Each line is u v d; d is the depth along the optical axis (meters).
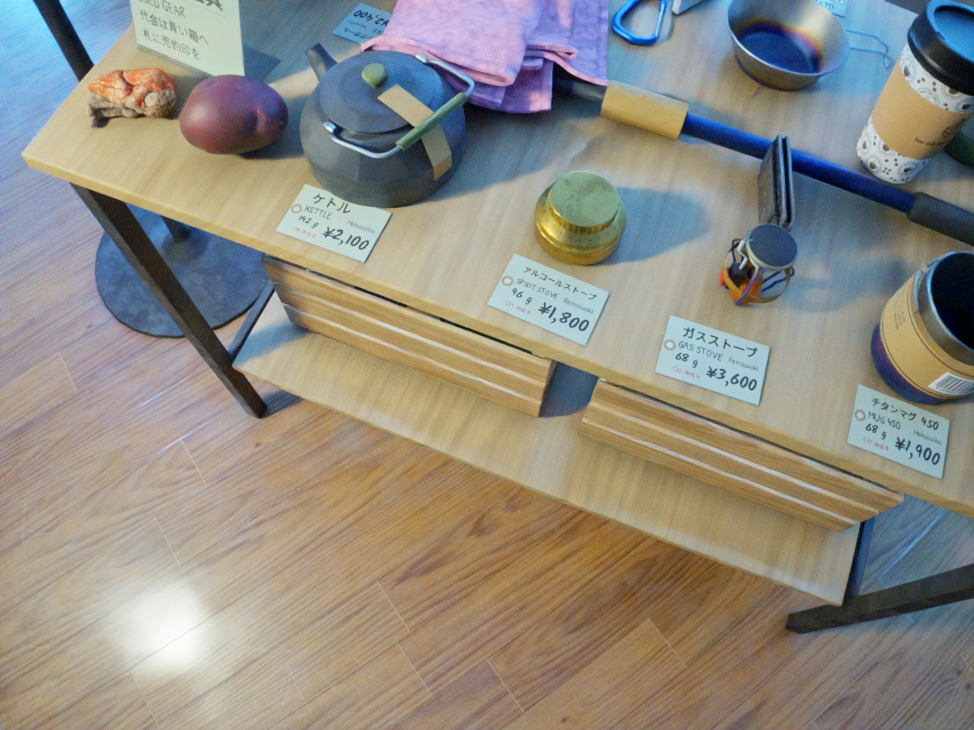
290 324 1.109
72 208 1.455
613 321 0.550
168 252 1.370
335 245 0.572
